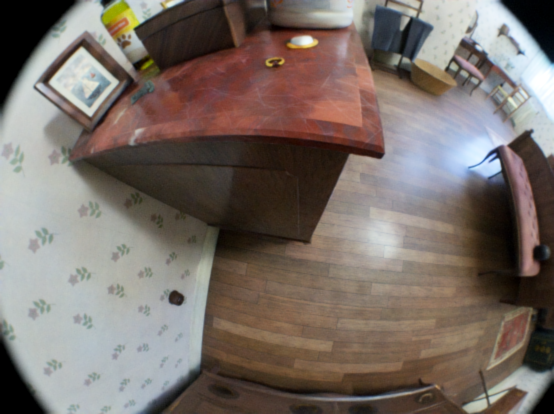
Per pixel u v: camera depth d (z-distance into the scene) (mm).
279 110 119
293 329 867
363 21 926
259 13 169
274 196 289
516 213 506
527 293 426
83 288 235
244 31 154
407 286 869
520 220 470
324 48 144
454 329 751
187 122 125
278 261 958
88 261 261
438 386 638
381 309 854
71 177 191
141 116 139
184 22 100
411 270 888
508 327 610
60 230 176
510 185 552
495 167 990
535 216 409
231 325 889
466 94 1264
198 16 97
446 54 844
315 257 949
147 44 113
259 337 866
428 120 1132
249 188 271
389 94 1216
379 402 540
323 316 874
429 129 1108
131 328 392
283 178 217
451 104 1194
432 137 1087
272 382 790
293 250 966
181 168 226
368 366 774
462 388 566
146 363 421
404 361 751
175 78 152
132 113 145
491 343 629
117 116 152
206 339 873
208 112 125
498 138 1068
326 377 779
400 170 1033
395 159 1053
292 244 974
